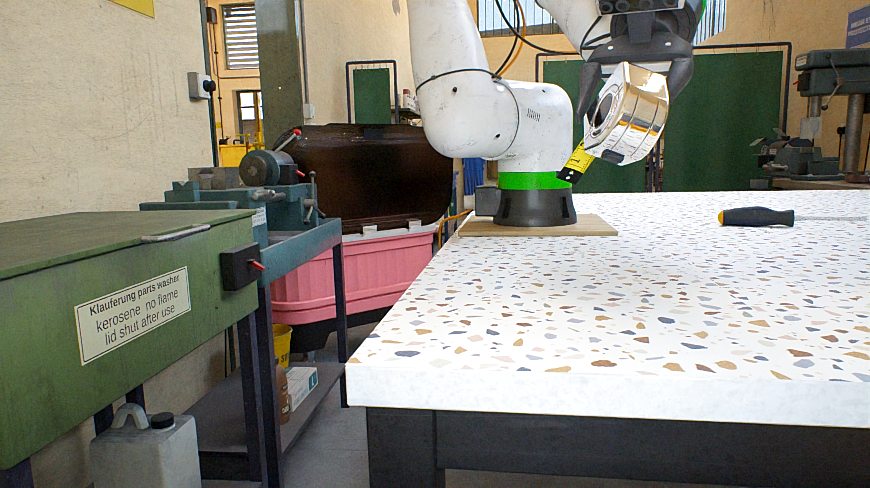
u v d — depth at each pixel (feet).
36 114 4.577
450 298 1.772
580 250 2.569
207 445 5.467
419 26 2.867
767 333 1.363
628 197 5.370
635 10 2.005
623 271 2.101
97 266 2.815
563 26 2.969
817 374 1.111
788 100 13.081
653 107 1.722
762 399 1.104
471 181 28.258
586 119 1.979
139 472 4.154
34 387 2.426
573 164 2.171
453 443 1.252
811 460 1.141
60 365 2.571
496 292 1.833
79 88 5.053
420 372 1.202
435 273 2.152
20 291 2.359
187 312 3.629
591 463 1.211
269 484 5.220
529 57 27.317
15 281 2.335
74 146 4.987
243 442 5.507
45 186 4.662
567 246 2.687
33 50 4.553
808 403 1.092
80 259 2.714
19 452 2.347
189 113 6.866
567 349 1.288
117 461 4.159
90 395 2.759
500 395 1.183
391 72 20.267
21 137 4.430
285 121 10.833
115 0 5.523
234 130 29.459
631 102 1.711
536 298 1.745
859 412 1.080
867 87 9.569
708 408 1.122
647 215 3.865
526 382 1.170
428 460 1.268
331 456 6.449
